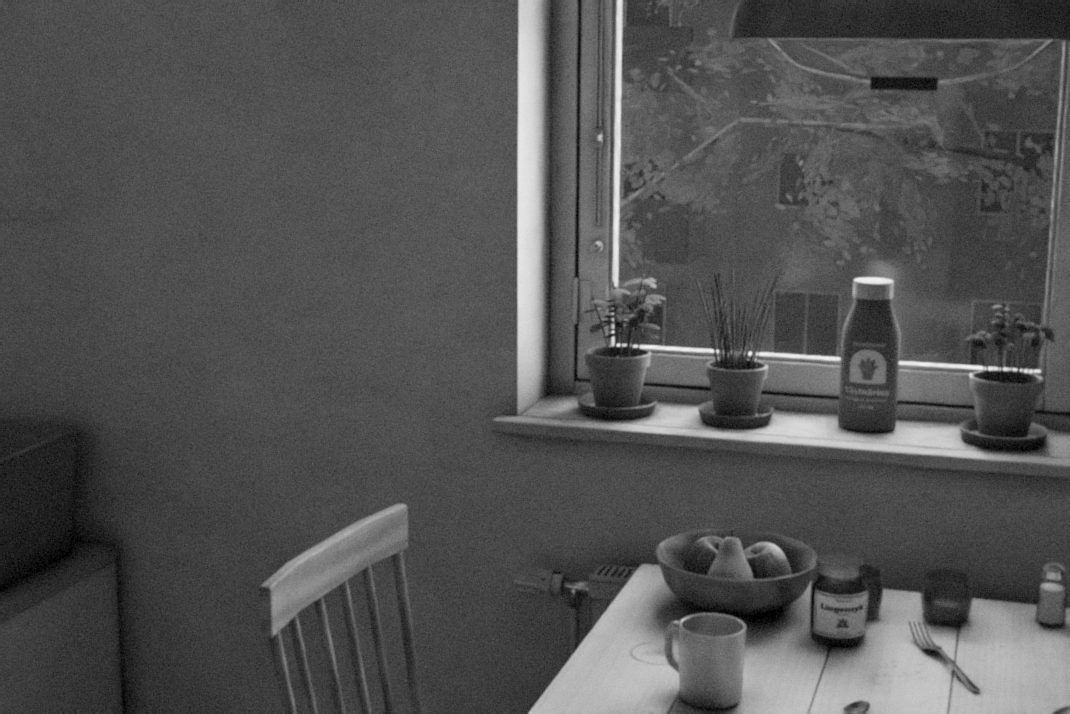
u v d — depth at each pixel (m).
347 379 2.666
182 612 2.857
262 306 2.689
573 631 2.552
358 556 2.240
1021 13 1.449
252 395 2.728
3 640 2.553
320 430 2.701
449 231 2.560
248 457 2.754
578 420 2.548
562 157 2.665
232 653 2.841
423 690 2.737
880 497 2.428
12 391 2.877
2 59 2.751
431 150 2.542
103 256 2.765
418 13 2.505
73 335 2.815
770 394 2.641
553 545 2.610
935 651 2.061
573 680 1.960
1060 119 2.424
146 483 2.828
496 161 2.513
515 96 2.483
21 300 2.834
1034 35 1.456
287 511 2.751
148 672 2.905
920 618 2.180
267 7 2.581
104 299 2.781
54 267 2.800
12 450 2.845
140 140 2.699
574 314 2.702
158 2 2.639
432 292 2.589
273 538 2.770
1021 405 2.372
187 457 2.791
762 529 2.495
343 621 2.759
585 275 2.696
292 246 2.650
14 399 2.879
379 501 2.692
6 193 2.800
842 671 1.993
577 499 2.581
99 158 2.730
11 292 2.837
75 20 2.693
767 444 2.420
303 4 2.561
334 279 2.638
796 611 2.204
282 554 2.770
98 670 2.831
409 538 2.688
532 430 2.534
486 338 2.576
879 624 2.156
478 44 2.485
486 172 2.521
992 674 1.986
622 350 2.639
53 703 2.701
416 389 2.631
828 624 2.066
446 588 2.685
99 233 2.758
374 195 2.587
